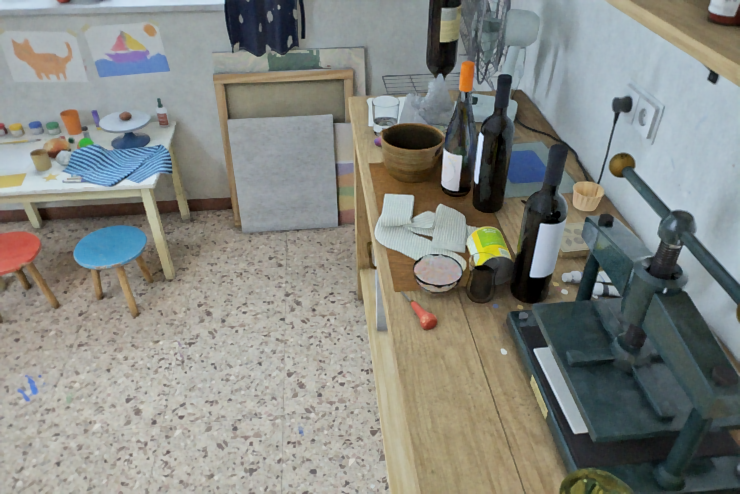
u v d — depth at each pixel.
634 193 1.364
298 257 2.671
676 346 0.753
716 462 0.852
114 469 1.829
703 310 1.144
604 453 0.856
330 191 2.766
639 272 0.814
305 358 2.187
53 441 1.910
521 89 2.025
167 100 2.618
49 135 2.547
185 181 2.871
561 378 0.960
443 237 1.325
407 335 1.095
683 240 0.749
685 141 1.165
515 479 0.863
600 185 1.526
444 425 0.937
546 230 1.045
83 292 2.486
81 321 2.347
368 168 1.593
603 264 0.934
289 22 2.415
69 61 2.474
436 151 1.558
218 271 2.593
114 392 2.065
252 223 2.802
